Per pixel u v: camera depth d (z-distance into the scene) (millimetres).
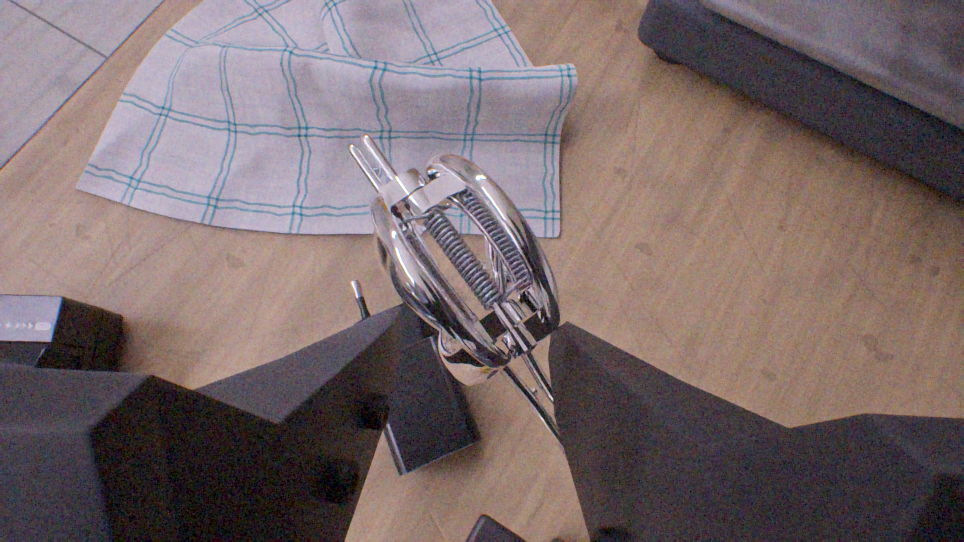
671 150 253
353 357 75
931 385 222
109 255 235
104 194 242
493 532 144
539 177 246
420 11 266
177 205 241
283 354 223
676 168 250
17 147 1249
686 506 57
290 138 242
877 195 247
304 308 229
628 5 277
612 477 76
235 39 260
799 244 239
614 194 246
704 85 263
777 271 236
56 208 241
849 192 247
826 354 225
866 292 233
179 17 272
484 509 207
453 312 68
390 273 94
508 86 216
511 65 264
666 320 229
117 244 237
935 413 219
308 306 229
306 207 241
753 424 62
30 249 236
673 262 236
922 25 204
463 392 200
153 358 222
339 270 234
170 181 244
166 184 244
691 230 241
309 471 63
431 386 197
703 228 241
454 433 193
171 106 254
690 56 245
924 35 202
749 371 223
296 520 61
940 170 224
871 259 238
